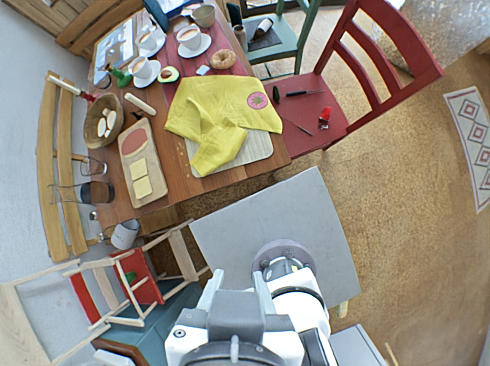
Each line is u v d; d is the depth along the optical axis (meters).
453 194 0.931
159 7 0.411
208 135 0.457
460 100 0.887
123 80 0.512
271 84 0.746
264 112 0.448
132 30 0.544
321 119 0.680
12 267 0.292
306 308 0.185
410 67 0.273
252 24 0.760
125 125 0.522
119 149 0.505
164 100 0.500
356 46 1.090
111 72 0.447
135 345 0.452
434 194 0.978
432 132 0.980
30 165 0.477
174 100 0.488
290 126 0.732
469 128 0.873
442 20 0.410
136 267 0.719
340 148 1.123
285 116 0.735
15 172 0.394
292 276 0.252
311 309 0.182
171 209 1.226
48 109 0.569
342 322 1.077
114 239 0.702
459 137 0.912
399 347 0.946
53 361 0.240
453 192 0.932
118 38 0.554
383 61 0.347
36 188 0.498
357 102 1.102
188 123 0.477
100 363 0.368
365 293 1.061
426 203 0.993
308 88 0.721
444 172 0.956
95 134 0.524
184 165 0.483
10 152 0.373
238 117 0.458
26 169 0.453
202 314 0.094
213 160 0.453
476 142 0.855
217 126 0.458
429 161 0.990
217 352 0.053
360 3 0.279
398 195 1.045
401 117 1.038
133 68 0.455
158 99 0.503
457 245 0.899
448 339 0.811
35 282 0.362
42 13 0.373
